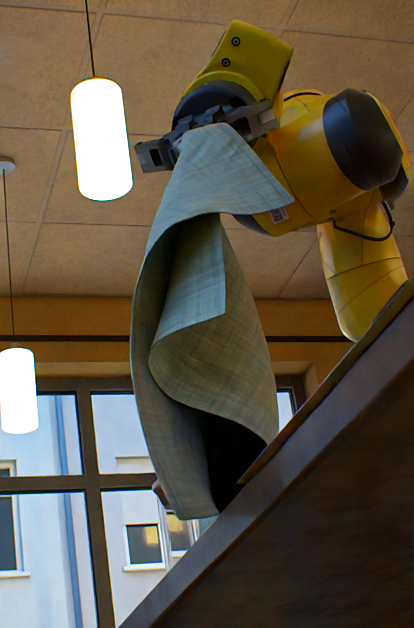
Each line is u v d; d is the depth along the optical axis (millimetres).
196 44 3814
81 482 5006
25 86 3879
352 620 959
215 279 747
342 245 1551
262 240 5042
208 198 797
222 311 719
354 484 611
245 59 1024
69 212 4620
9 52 3711
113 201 4595
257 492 650
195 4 3637
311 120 1104
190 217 763
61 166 4328
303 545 710
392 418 529
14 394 3769
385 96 4221
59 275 5063
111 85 2667
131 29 3701
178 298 754
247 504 665
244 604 839
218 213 795
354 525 686
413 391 502
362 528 695
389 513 673
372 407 515
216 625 894
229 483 863
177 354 773
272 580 783
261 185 827
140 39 3751
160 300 786
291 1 3694
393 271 1550
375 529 701
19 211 4560
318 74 4049
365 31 3871
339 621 954
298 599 851
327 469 582
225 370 769
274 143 1114
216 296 734
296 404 5507
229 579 762
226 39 1022
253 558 721
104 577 4830
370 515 671
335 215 1510
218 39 3807
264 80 1028
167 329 733
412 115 4353
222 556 711
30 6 3541
